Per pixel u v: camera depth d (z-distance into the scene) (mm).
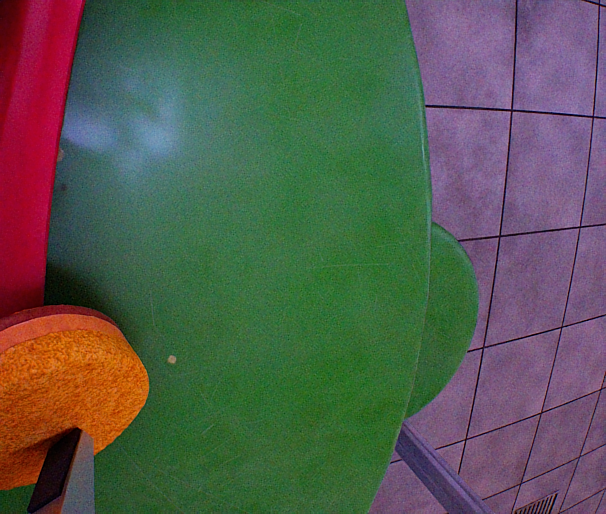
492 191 1200
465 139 1131
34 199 157
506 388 1431
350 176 221
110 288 199
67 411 159
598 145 1295
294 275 226
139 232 197
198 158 197
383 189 229
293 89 202
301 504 268
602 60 1220
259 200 210
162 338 212
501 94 1132
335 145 215
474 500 759
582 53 1188
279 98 201
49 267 187
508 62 1115
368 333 249
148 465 228
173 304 210
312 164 214
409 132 225
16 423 144
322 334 239
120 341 169
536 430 1560
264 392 238
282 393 241
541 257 1326
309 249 225
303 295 230
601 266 1440
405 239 240
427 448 888
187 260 207
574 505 1864
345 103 211
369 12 203
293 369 240
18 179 155
